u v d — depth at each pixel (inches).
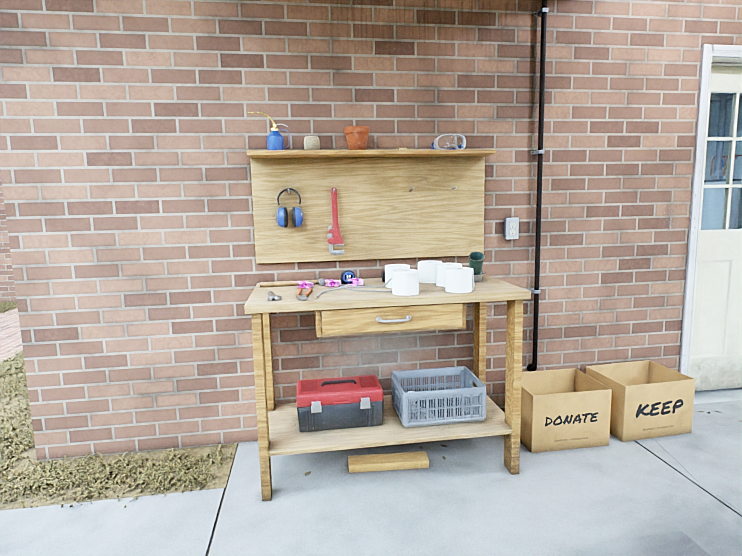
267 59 90.47
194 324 95.11
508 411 86.06
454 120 97.21
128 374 94.55
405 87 94.90
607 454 92.21
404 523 73.52
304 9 90.23
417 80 95.06
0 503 80.74
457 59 95.65
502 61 97.02
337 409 85.63
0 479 86.84
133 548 69.34
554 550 67.17
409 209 97.45
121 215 90.41
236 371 97.61
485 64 96.60
